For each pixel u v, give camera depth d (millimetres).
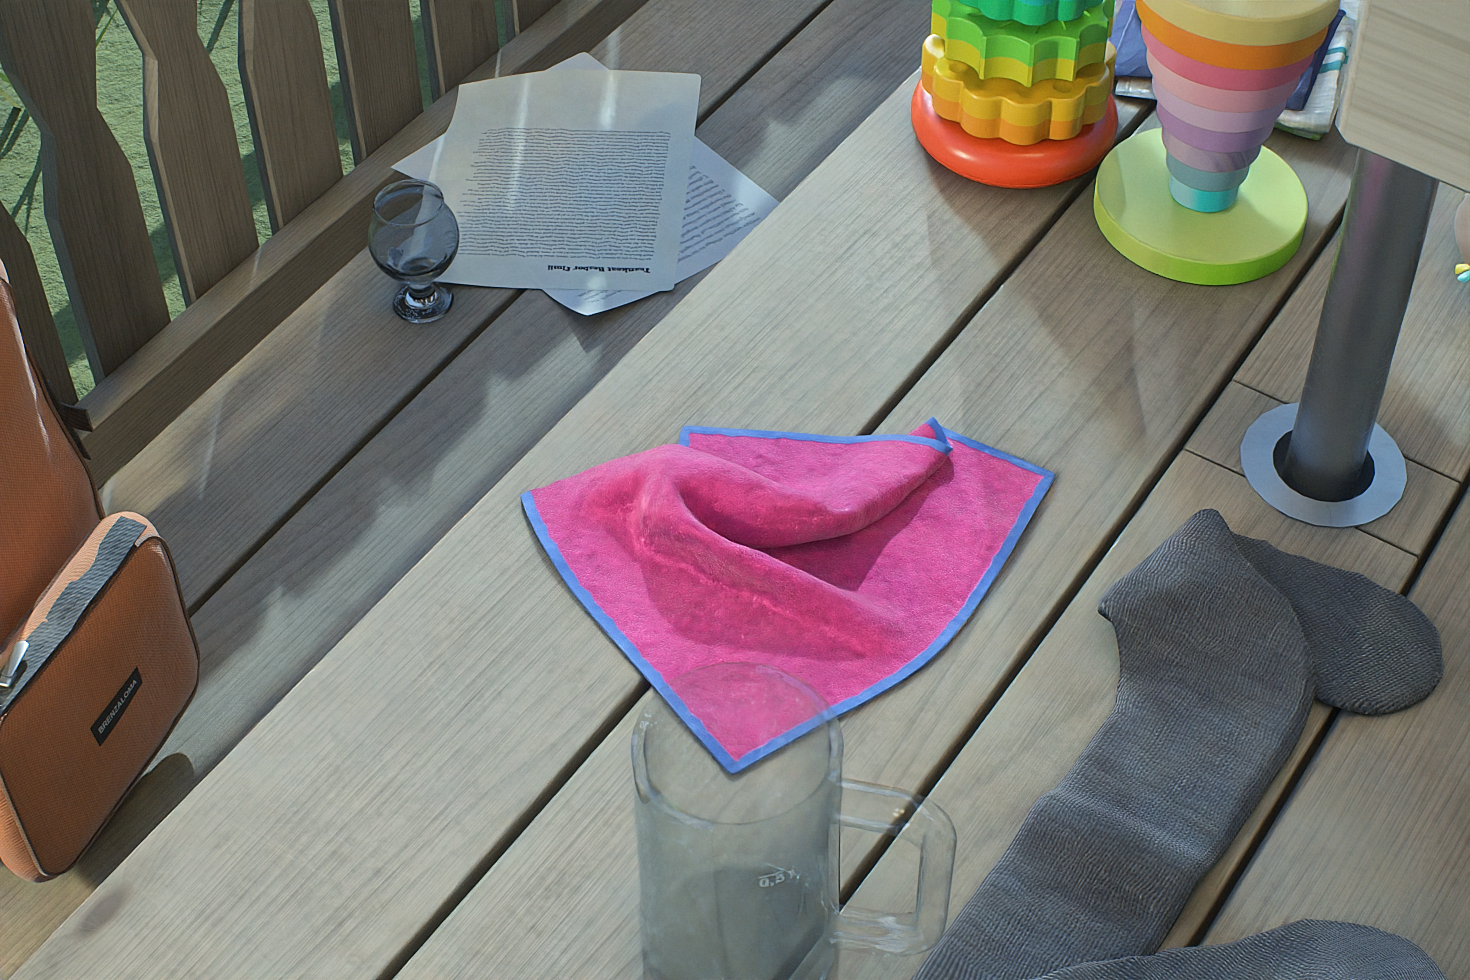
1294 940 959
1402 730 1048
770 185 1795
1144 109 1383
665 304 1701
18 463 1262
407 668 1091
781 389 1216
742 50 1921
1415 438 1180
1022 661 1095
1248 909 984
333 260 2142
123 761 1330
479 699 1077
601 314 1695
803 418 1201
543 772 1047
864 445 1178
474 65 2273
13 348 1233
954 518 1144
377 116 2168
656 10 1965
